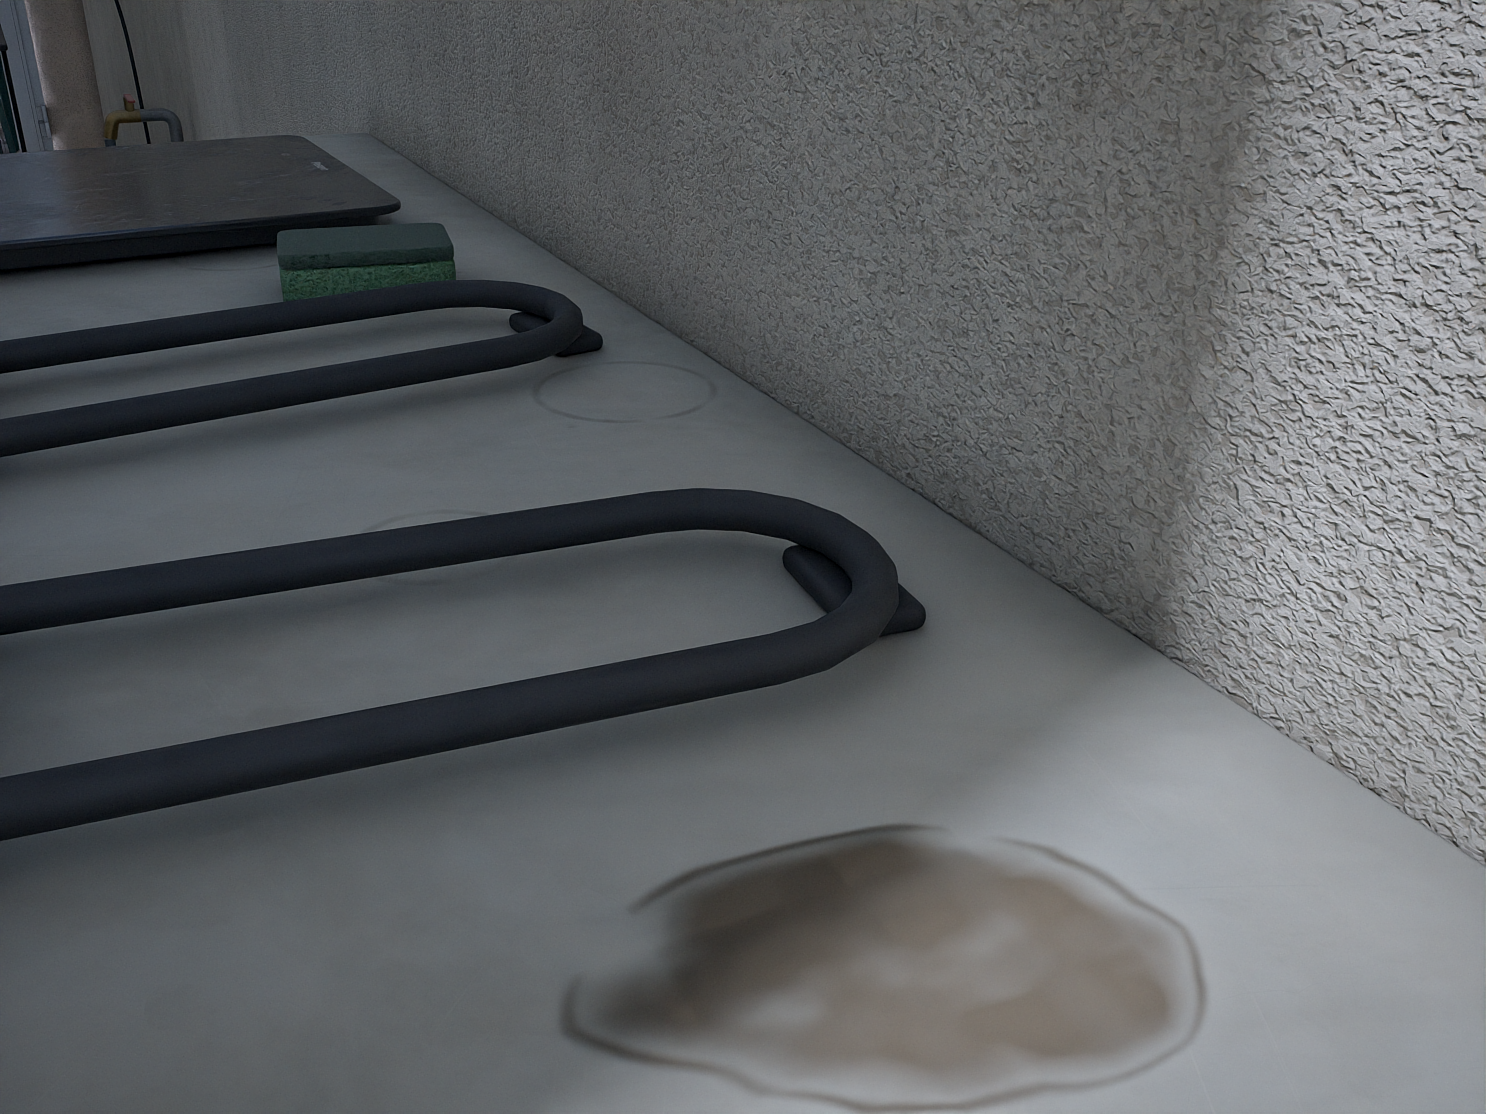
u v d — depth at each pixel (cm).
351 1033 29.5
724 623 45.9
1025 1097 28.3
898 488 56.2
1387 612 36.7
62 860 34.5
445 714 36.6
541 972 31.3
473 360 64.2
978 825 36.3
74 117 469.7
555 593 47.6
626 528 48.6
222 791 34.8
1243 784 38.1
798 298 62.0
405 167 114.5
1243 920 33.2
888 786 37.8
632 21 72.2
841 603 45.4
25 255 82.5
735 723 40.5
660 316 76.3
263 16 166.9
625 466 57.8
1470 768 35.3
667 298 75.0
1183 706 41.7
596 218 82.1
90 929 32.3
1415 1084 28.7
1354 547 37.2
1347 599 37.8
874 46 52.9
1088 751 39.5
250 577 44.3
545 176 88.6
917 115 51.3
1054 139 44.8
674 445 60.0
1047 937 32.4
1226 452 40.7
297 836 35.5
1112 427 45.0
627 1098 28.1
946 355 52.6
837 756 39.1
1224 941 32.5
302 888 33.7
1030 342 47.9
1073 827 36.3
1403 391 34.9
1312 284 36.8
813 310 61.0
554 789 37.5
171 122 248.4
